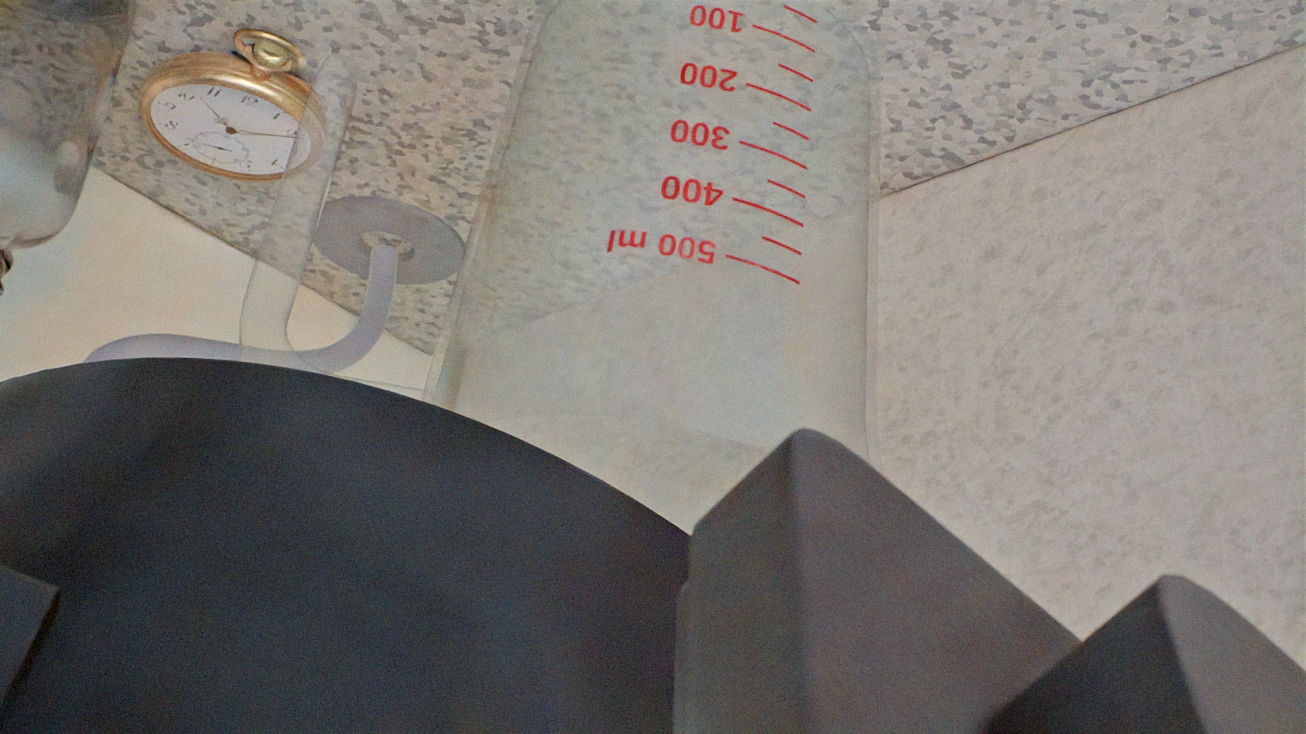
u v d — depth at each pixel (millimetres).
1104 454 449
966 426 482
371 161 554
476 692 109
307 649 108
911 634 63
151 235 590
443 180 558
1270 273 438
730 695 58
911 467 489
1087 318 470
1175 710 54
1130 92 480
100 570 112
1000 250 500
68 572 112
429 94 521
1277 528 409
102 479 119
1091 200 485
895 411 501
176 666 105
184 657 106
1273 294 435
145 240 588
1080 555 441
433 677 109
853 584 62
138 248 586
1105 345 462
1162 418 442
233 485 118
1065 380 466
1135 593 427
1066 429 460
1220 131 466
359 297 626
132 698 103
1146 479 438
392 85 519
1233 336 438
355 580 113
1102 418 454
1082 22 459
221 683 105
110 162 573
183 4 500
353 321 640
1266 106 460
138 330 579
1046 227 492
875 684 58
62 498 118
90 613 108
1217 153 464
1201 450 431
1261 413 424
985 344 489
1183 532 425
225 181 574
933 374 497
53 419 127
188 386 128
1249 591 407
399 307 629
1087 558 440
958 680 63
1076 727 58
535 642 114
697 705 59
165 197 587
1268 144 454
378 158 552
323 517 117
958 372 492
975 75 482
